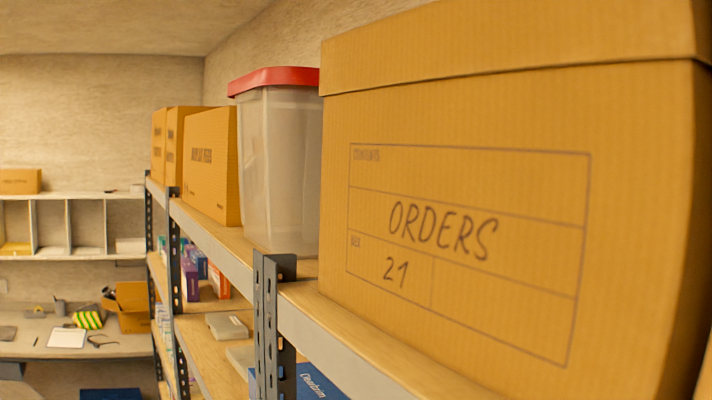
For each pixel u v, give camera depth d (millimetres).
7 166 2501
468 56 315
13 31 1899
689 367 217
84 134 2738
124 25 2084
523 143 282
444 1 334
